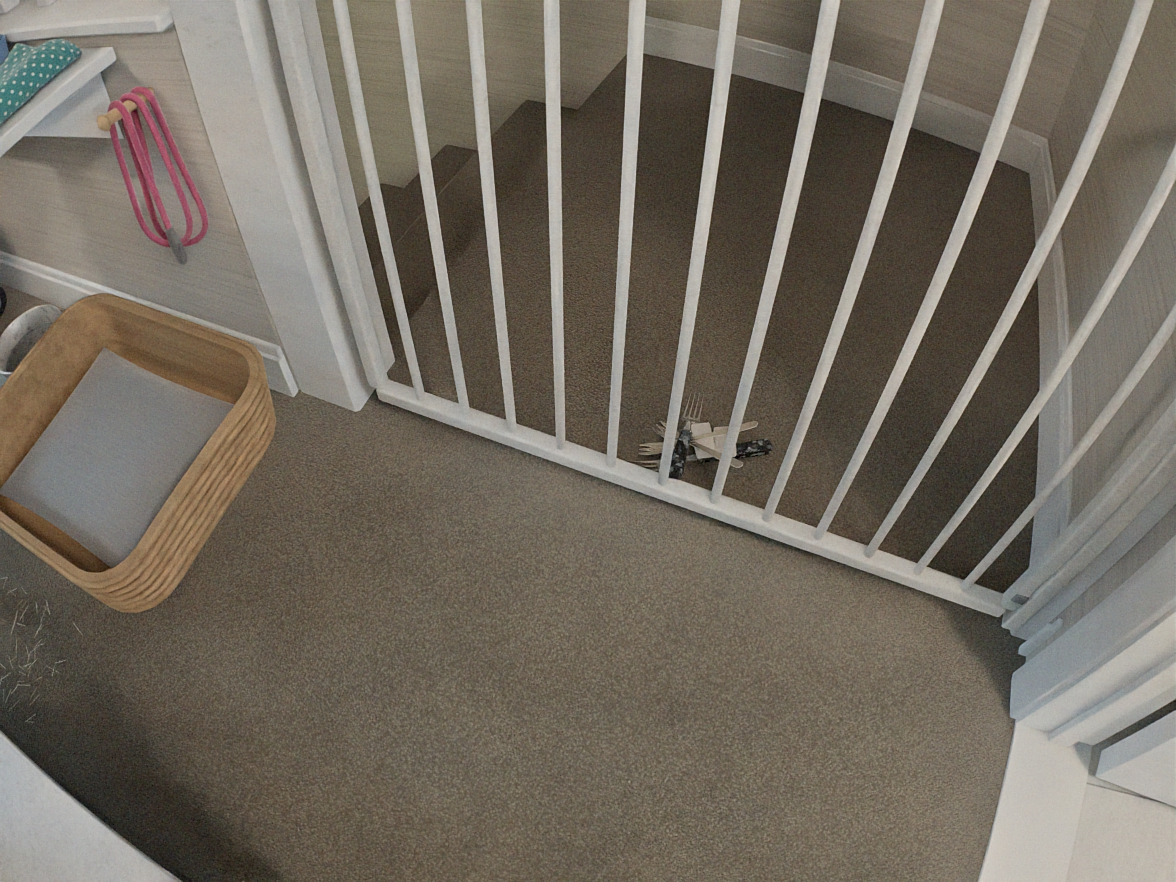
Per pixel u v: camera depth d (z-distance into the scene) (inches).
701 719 31.11
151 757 29.31
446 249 57.51
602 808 29.06
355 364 37.76
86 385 38.02
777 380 40.96
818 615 33.62
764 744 30.44
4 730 21.82
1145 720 29.65
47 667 31.22
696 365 41.46
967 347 42.67
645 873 27.54
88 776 28.45
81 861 18.76
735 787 29.46
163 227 33.21
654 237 47.15
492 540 35.73
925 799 28.70
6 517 30.71
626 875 27.51
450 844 28.13
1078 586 27.82
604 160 51.74
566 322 43.11
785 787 29.38
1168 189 14.60
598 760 30.18
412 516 36.38
